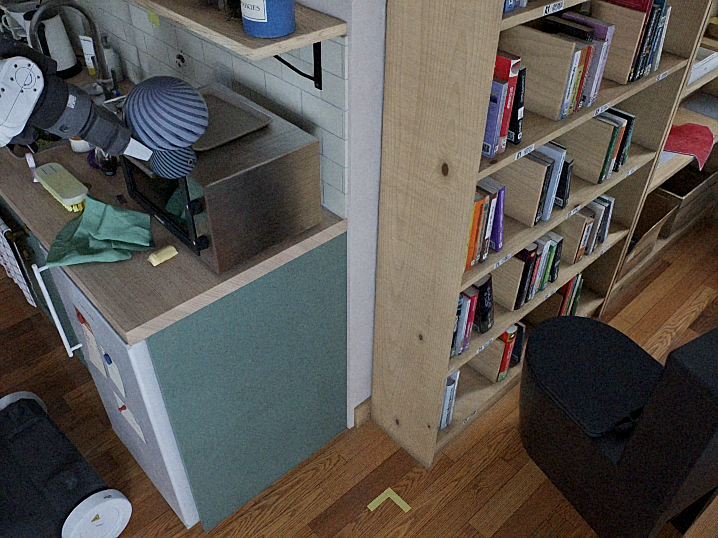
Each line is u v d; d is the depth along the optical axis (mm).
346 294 1796
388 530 1919
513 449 2150
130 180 1596
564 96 1533
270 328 1629
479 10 1153
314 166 1462
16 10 2286
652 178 2242
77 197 1596
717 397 1282
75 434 2159
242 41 1209
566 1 1277
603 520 1824
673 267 2927
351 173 1535
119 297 1380
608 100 1671
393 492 2016
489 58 1185
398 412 2058
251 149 1389
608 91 1716
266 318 1597
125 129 1075
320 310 1745
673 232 2919
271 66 1567
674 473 1462
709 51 2213
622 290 2789
